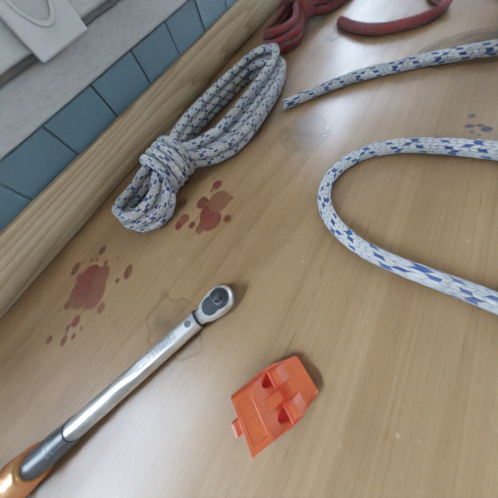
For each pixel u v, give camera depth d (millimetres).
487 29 184
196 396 121
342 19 280
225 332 134
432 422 84
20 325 218
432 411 85
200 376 126
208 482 100
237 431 86
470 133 141
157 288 174
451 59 176
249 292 141
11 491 109
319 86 218
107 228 251
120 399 124
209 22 358
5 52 181
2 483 110
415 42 213
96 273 214
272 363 115
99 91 260
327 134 192
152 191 190
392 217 131
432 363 92
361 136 175
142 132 300
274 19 313
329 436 93
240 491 94
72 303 204
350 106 200
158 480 107
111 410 135
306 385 99
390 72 198
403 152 149
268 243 156
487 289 90
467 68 170
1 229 230
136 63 284
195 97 358
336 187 159
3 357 202
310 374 106
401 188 139
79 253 246
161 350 126
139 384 137
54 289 228
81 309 195
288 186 177
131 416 129
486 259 104
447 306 100
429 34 211
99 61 249
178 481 104
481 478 73
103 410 121
